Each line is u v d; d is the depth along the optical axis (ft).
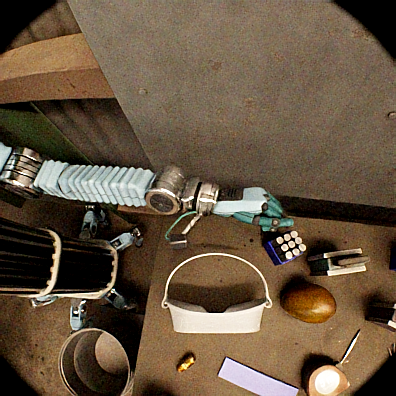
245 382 1.199
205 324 1.118
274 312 1.339
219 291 1.410
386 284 1.317
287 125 1.079
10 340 3.929
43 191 1.424
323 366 1.108
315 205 3.108
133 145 2.195
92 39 0.753
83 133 2.077
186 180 1.239
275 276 1.411
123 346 2.198
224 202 1.127
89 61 0.953
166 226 1.583
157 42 0.750
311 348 1.245
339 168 1.367
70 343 2.300
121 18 0.668
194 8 0.617
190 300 1.406
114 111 1.719
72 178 1.294
